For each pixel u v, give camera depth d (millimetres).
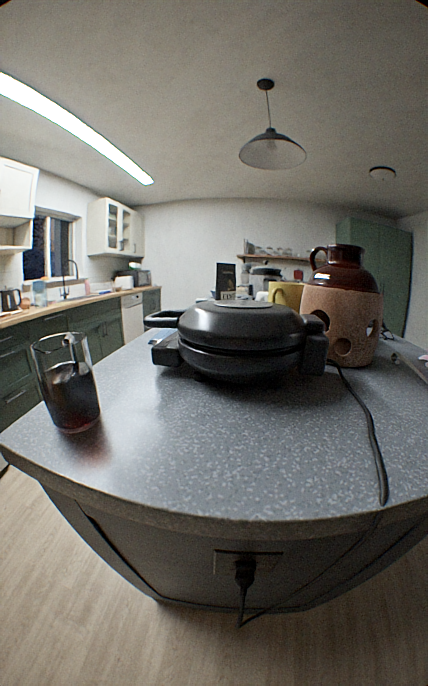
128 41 312
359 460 178
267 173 2184
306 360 325
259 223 3257
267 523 132
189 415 269
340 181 2023
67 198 1946
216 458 200
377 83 413
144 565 265
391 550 173
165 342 391
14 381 1117
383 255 2576
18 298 1582
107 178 2100
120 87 682
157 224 3469
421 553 425
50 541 605
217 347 288
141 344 543
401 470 150
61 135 1008
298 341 300
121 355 468
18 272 1531
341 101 713
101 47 301
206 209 3293
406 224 2490
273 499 151
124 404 286
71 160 1459
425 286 2298
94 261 2744
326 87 625
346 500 137
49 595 342
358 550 179
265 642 284
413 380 327
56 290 2105
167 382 353
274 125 1197
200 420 260
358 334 369
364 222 2481
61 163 1450
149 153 1676
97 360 2150
